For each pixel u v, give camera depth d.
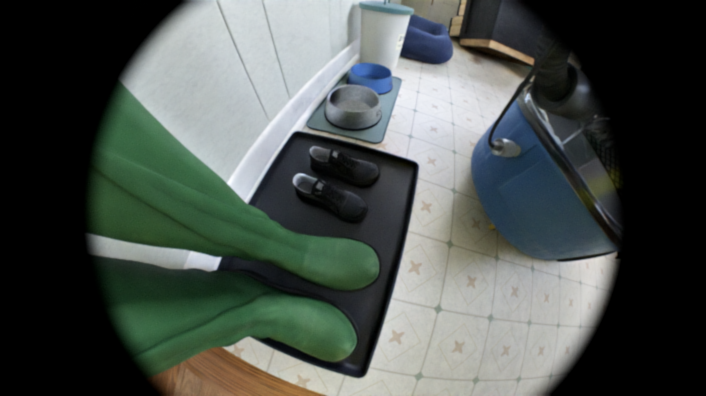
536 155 0.166
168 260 0.188
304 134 0.426
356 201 0.338
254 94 0.267
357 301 0.297
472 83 0.671
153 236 0.064
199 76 0.155
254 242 0.152
